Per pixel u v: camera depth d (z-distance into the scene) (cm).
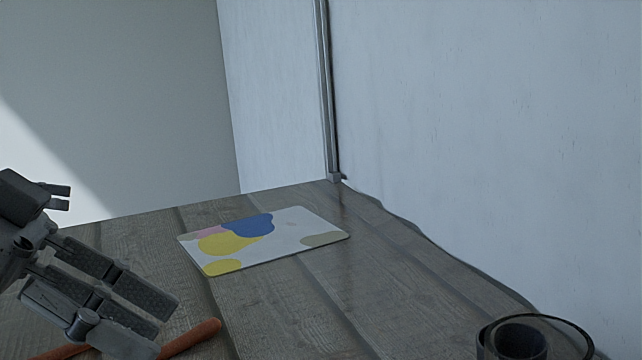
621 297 78.1
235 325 99.3
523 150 93.3
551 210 87.9
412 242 125.9
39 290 36.9
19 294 37.3
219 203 161.2
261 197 163.2
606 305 81.5
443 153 114.8
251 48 284.1
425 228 128.1
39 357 89.8
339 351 89.6
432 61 112.7
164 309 44.4
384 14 129.3
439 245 122.9
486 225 106.8
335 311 101.1
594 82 76.7
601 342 83.7
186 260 126.6
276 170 278.2
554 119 83.9
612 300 80.1
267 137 284.3
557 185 85.8
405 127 130.6
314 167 218.4
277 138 265.4
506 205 100.3
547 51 83.0
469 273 110.2
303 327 97.0
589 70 77.0
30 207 38.0
